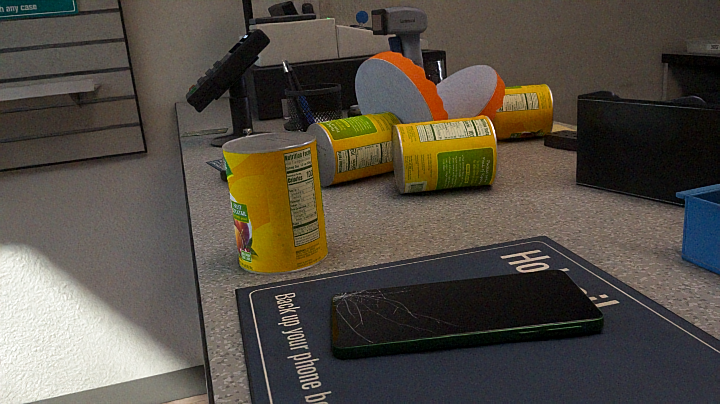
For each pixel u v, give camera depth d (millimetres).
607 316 388
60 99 1646
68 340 1831
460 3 1915
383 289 432
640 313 388
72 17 1606
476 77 870
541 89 889
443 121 676
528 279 425
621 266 465
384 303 411
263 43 1021
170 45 1708
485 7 1941
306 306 436
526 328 364
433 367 349
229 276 508
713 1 2177
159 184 1793
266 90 1270
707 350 342
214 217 667
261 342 392
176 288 1885
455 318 382
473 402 315
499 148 871
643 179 604
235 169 488
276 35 1274
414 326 378
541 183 690
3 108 1613
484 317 380
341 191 725
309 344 385
